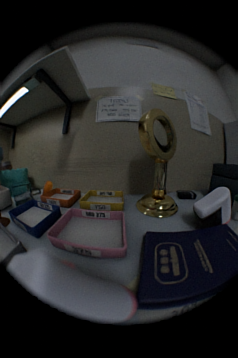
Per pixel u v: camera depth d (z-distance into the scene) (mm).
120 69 297
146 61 283
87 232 143
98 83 311
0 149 91
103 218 192
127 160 378
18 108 156
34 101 187
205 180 418
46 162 356
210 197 132
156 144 212
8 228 58
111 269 75
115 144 366
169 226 166
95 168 375
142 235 148
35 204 183
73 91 235
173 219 190
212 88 314
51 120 325
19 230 77
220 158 406
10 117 164
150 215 214
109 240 129
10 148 308
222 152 402
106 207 235
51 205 183
